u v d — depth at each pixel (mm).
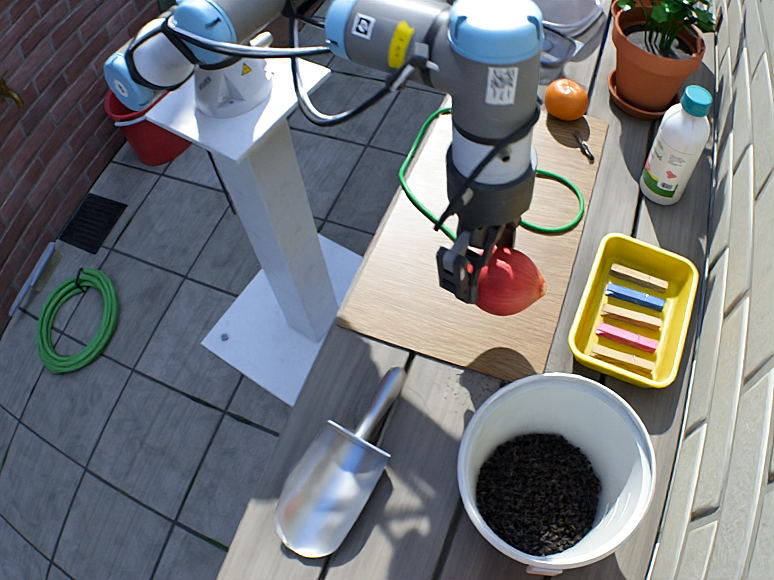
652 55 733
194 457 1356
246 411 1420
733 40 837
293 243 1167
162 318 1549
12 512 1235
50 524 1236
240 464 1353
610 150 821
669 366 625
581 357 620
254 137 817
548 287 705
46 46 1343
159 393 1438
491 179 456
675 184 731
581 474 582
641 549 555
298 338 1504
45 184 1565
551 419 577
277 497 585
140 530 1256
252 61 808
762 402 427
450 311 689
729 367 536
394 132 1878
